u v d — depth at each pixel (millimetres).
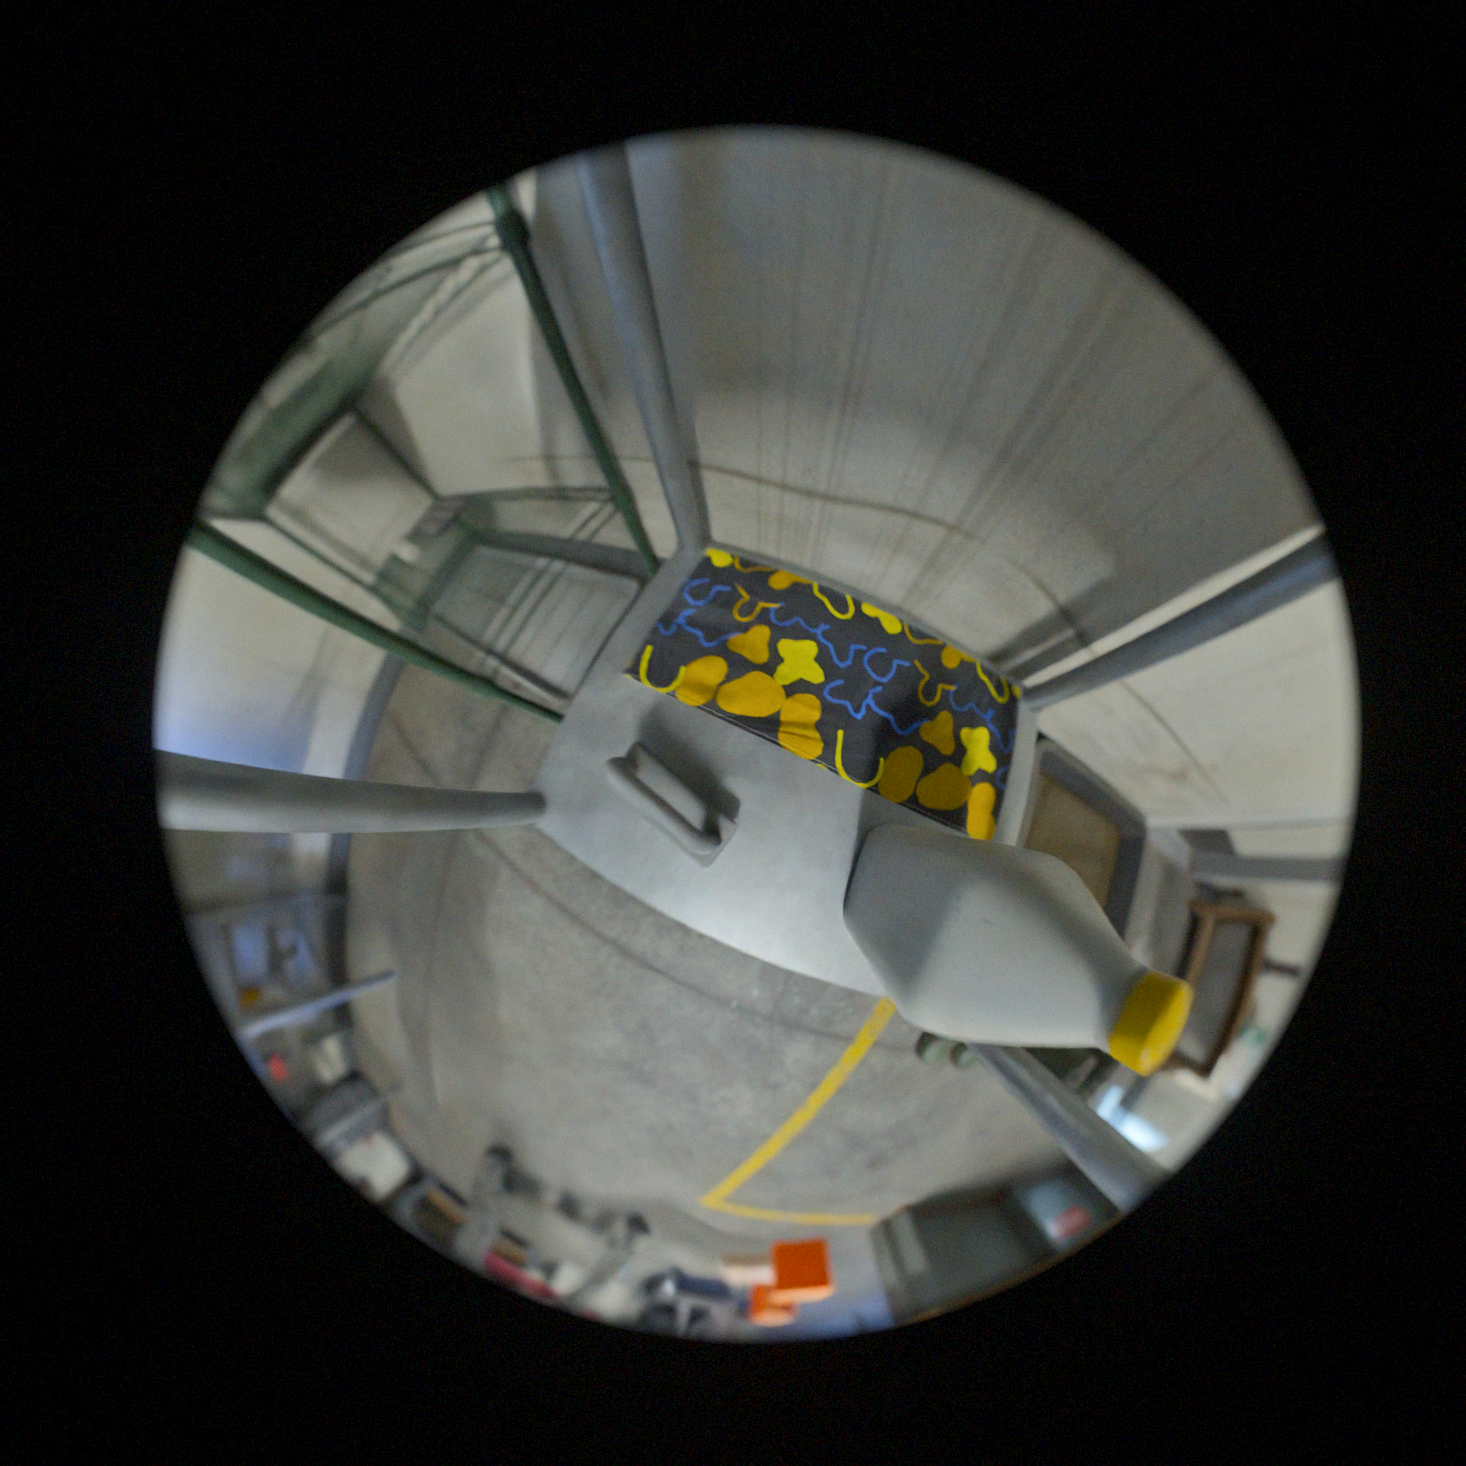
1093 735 373
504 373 156
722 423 242
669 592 387
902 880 195
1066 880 108
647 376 147
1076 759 459
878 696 347
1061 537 176
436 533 388
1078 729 392
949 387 119
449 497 454
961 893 133
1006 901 109
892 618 374
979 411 125
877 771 327
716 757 333
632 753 297
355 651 439
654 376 149
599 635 633
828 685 351
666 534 492
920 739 334
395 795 124
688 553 405
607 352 154
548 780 327
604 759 333
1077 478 117
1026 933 92
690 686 352
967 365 94
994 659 402
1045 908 93
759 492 333
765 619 372
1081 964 62
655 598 385
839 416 193
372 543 358
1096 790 432
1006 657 381
